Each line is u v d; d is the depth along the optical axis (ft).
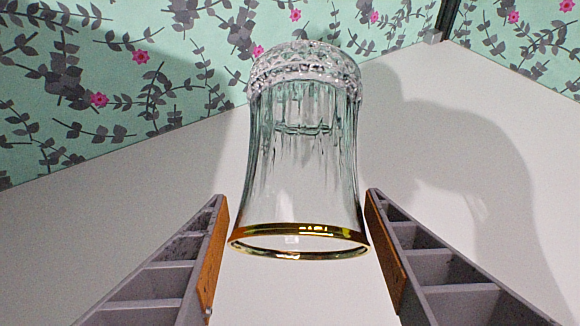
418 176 2.096
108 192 2.070
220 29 2.187
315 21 2.544
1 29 1.608
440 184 2.045
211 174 2.155
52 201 2.031
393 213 0.418
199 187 2.079
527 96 2.668
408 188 2.029
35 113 1.922
